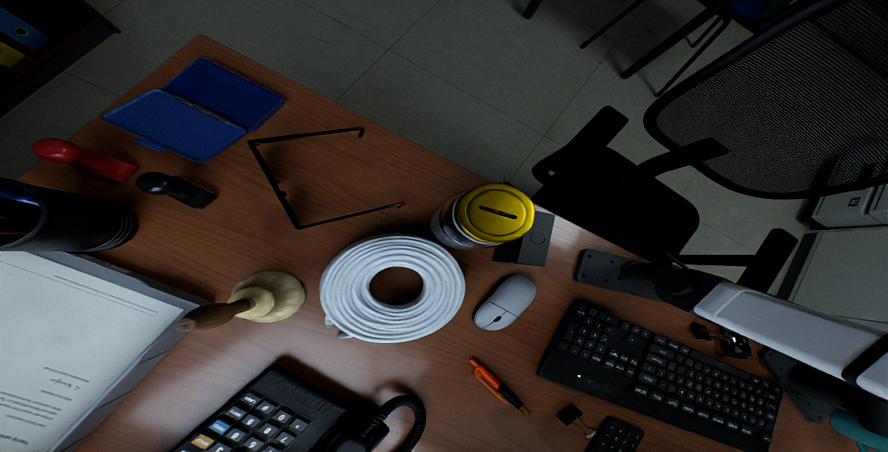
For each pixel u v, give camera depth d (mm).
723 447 483
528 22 1379
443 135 1236
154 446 327
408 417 385
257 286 320
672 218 846
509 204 268
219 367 347
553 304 444
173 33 1058
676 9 1585
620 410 451
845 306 1288
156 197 350
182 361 340
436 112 1240
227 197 366
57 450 277
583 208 787
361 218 397
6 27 828
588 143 609
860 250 1375
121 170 331
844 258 1402
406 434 383
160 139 333
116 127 348
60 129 960
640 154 1442
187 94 358
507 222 266
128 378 296
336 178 395
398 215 408
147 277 337
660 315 482
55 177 331
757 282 669
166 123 340
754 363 513
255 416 316
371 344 384
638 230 818
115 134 347
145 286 334
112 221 309
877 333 212
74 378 312
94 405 276
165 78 364
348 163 400
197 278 351
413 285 403
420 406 378
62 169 333
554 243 454
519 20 1370
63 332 314
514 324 428
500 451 406
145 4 1048
